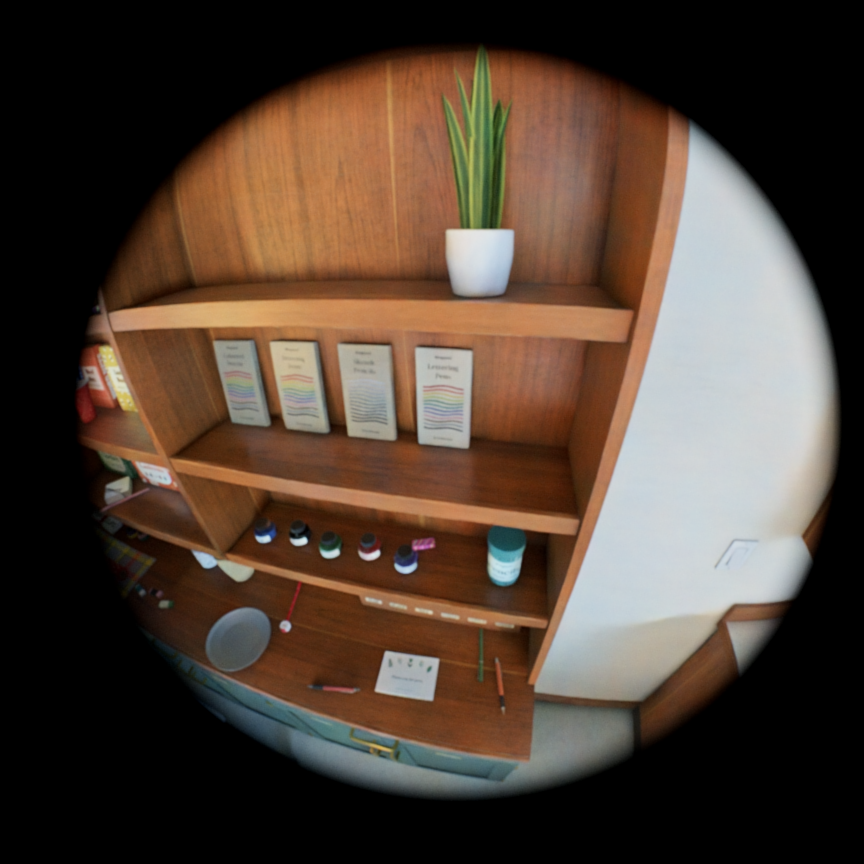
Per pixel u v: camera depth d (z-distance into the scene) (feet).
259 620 2.997
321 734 3.673
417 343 1.924
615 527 2.496
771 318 1.538
